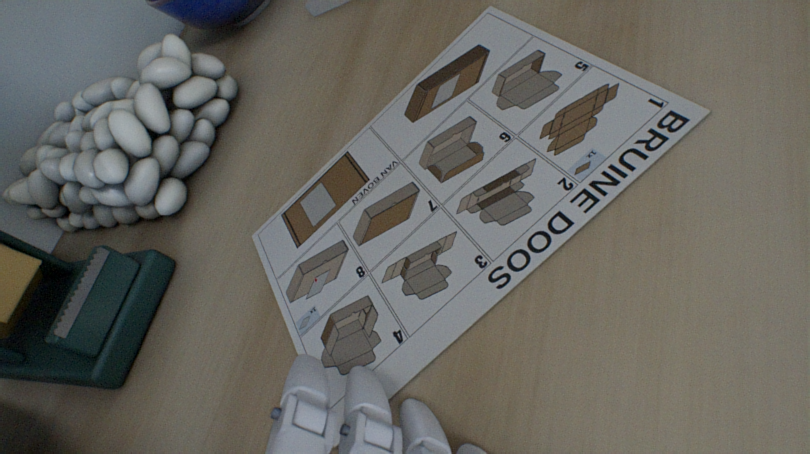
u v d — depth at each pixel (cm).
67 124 48.9
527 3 31.8
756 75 21.5
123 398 34.6
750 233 18.7
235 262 35.2
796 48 21.1
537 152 25.6
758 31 22.4
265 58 48.6
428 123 31.1
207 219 40.0
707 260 19.0
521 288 22.6
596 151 23.7
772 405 16.0
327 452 14.4
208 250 37.8
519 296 22.4
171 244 41.1
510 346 21.5
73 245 51.7
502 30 31.6
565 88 26.6
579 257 21.8
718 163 20.6
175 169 42.9
